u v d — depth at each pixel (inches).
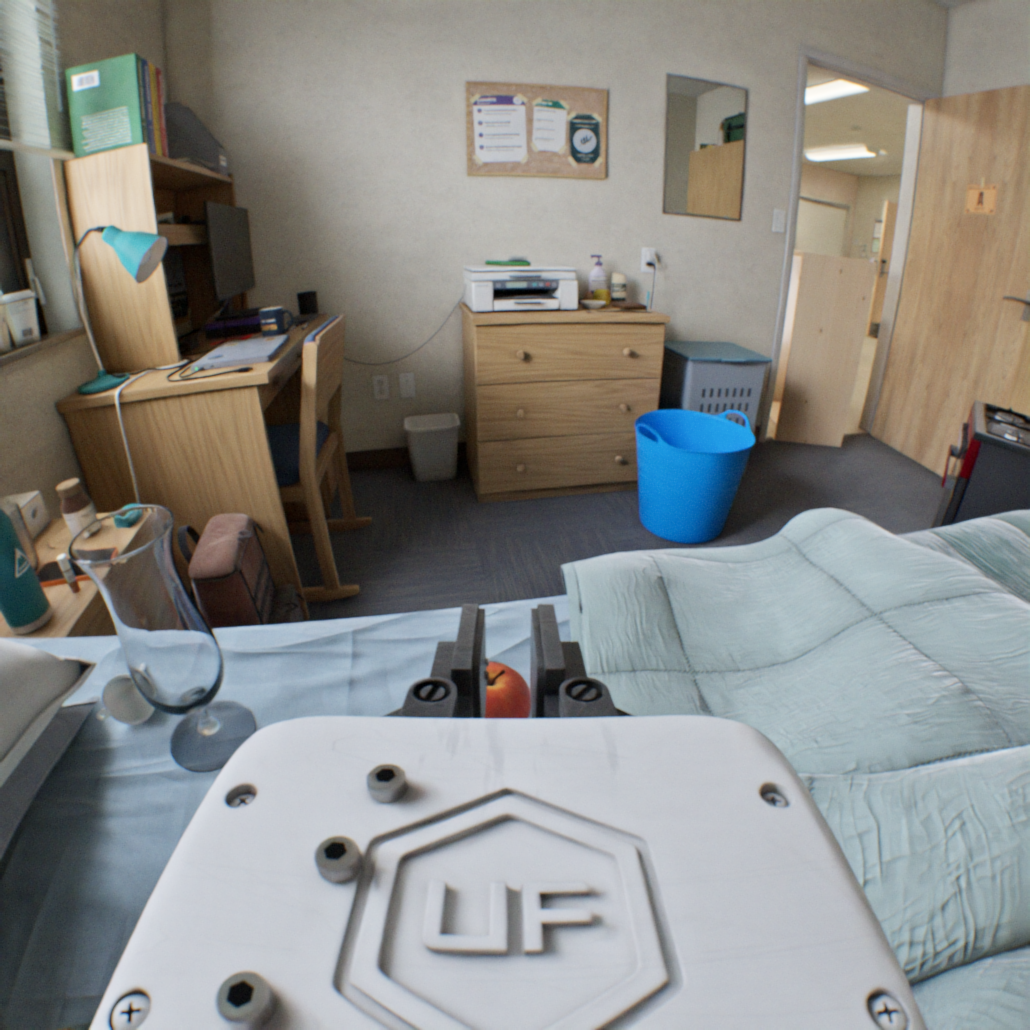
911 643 13.62
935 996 6.32
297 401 73.06
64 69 37.41
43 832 11.63
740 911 2.00
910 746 10.77
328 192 75.22
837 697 13.45
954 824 7.81
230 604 43.69
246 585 45.08
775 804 2.77
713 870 2.25
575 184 81.11
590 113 75.13
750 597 20.36
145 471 48.49
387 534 78.38
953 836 7.63
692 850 2.38
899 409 105.87
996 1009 5.13
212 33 59.11
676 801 2.74
